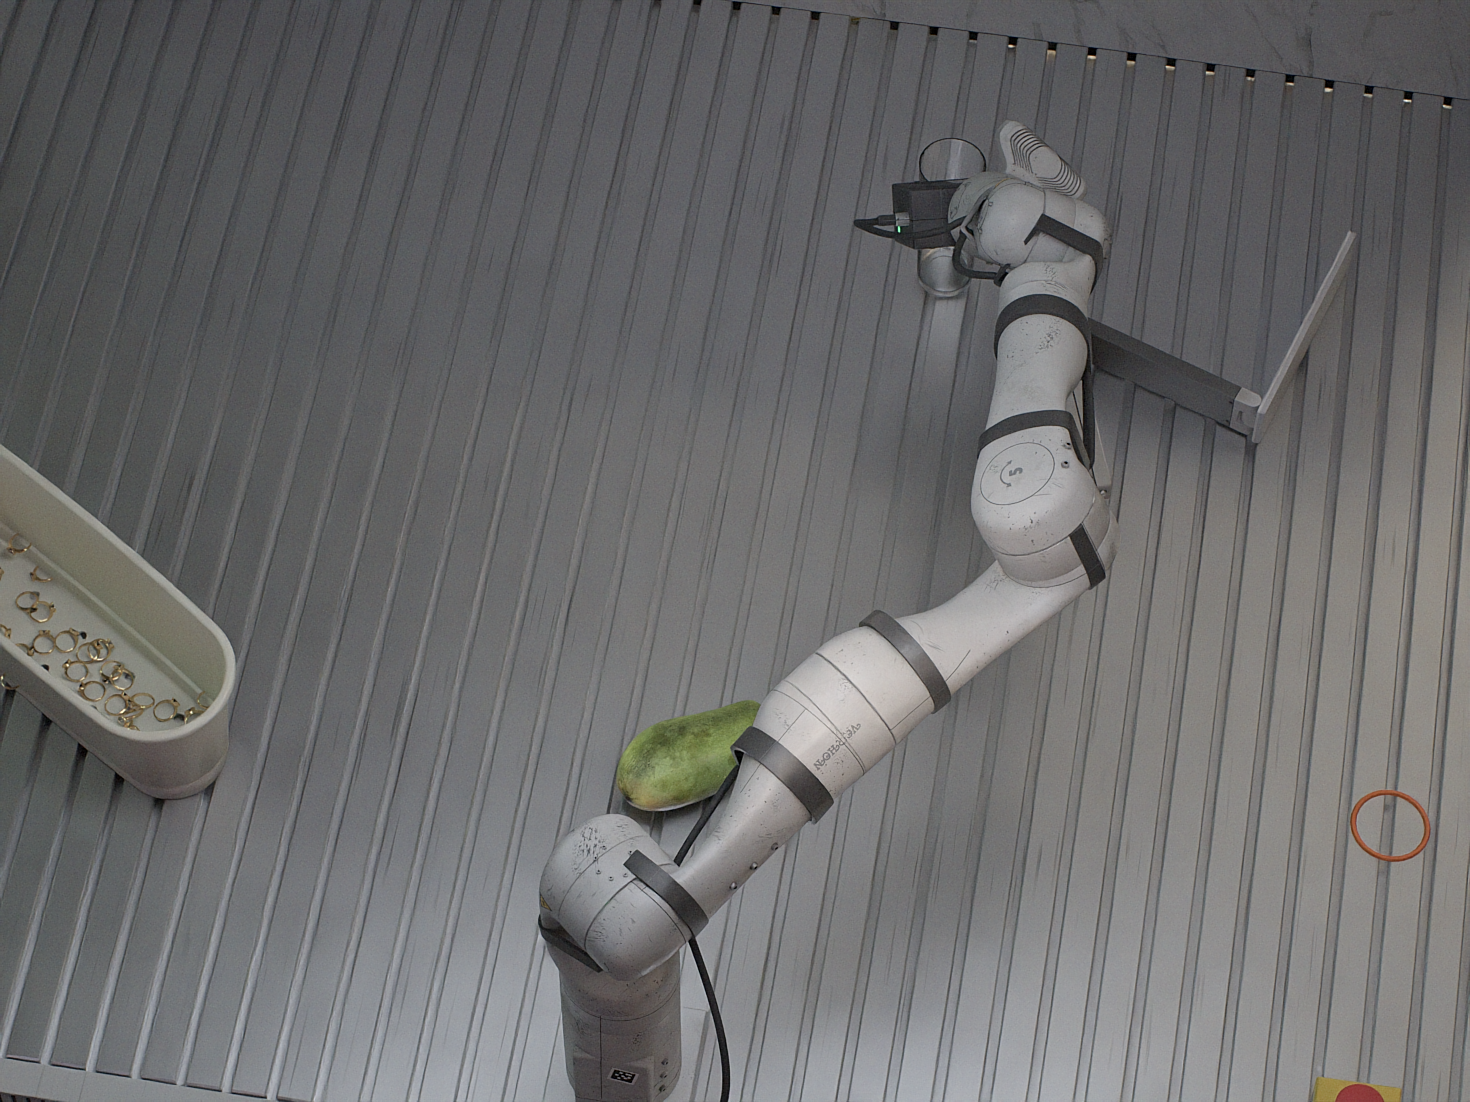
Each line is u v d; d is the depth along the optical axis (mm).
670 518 3564
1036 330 3141
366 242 3700
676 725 3384
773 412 3605
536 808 3406
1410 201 3723
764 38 3819
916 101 3782
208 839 3392
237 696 3461
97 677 3455
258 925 3353
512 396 3614
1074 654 3480
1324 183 3735
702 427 3597
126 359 3637
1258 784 3430
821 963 3347
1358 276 3680
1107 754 3431
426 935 3347
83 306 3681
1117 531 3068
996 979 3327
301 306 3665
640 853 2989
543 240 3700
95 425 3601
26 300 3670
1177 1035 3313
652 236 3702
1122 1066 3286
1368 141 3764
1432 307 3678
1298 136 3761
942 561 3527
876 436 3592
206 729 3329
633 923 2975
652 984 3090
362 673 3472
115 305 3667
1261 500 3558
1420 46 3732
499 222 3711
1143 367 3590
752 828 2995
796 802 3005
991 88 3788
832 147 3768
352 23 3830
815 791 3006
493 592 3512
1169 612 3500
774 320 3655
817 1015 3310
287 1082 3281
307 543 3538
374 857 3397
